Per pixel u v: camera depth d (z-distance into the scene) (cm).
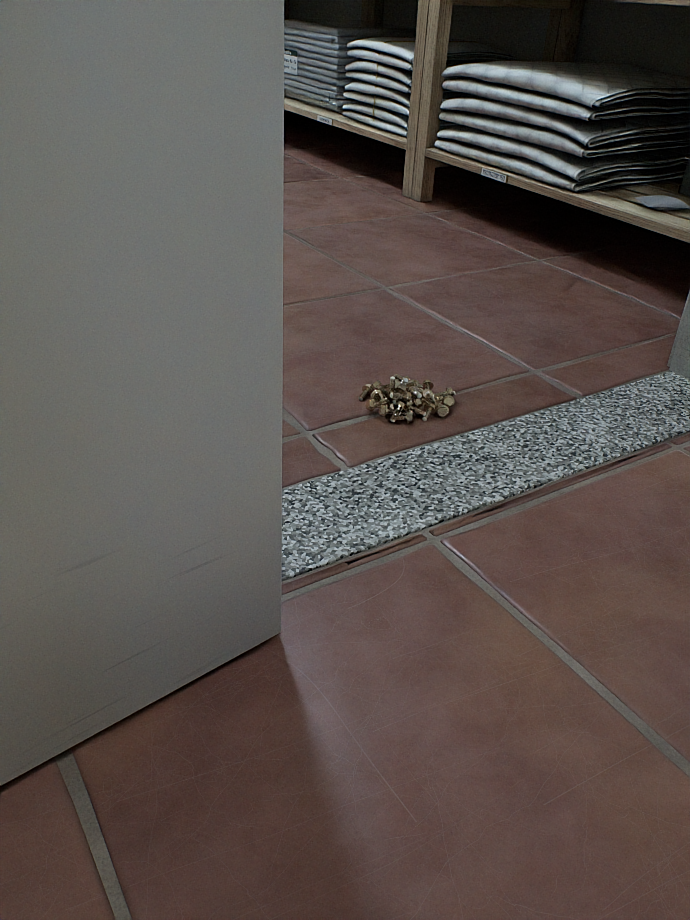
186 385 51.7
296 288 150.0
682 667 71.1
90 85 39.5
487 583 79.9
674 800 59.4
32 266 41.6
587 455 102.0
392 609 75.5
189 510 56.9
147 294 46.8
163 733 62.1
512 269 166.6
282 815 56.6
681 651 72.8
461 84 188.9
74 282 43.5
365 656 70.2
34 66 37.5
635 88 163.6
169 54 41.4
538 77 169.3
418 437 103.9
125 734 61.8
